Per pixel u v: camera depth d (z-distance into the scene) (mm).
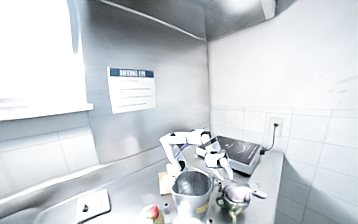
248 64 714
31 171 324
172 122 745
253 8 585
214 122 1010
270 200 340
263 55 631
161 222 295
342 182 463
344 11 407
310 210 550
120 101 512
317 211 533
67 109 374
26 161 315
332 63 430
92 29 398
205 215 315
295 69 522
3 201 296
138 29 526
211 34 844
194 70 838
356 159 431
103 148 485
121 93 511
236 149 638
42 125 338
